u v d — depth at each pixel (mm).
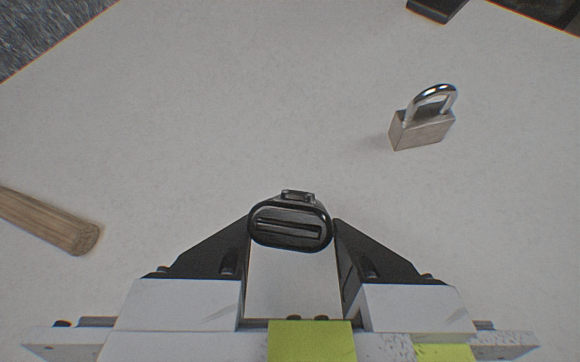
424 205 267
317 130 313
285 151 308
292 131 317
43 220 280
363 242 152
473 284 237
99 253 290
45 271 289
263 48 371
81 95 380
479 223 255
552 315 222
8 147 361
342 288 148
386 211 270
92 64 401
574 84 296
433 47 337
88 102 373
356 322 120
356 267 130
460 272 242
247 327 114
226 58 373
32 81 403
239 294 108
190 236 284
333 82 336
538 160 270
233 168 308
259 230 141
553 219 249
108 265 284
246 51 373
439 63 327
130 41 410
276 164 304
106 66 396
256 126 326
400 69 331
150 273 114
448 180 274
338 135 308
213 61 374
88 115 364
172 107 352
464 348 109
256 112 333
